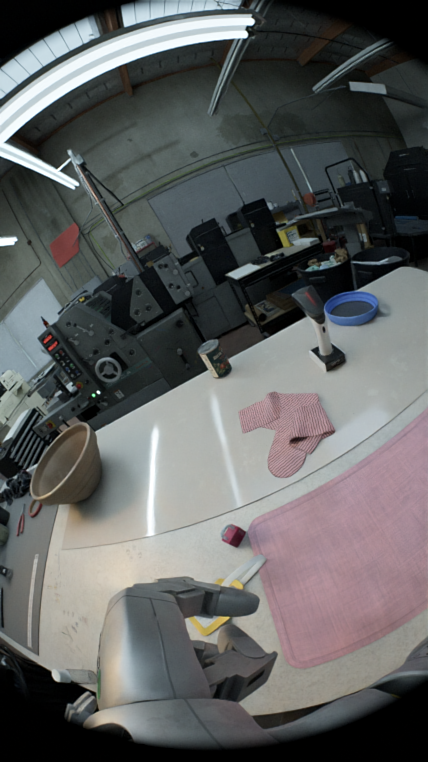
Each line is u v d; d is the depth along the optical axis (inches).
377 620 4.16
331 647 4.12
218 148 130.04
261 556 9.80
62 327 49.72
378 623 3.98
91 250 154.40
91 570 13.08
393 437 11.60
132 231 156.98
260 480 14.75
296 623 6.16
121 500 18.74
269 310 100.77
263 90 94.99
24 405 123.53
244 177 147.38
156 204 150.22
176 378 62.47
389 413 13.03
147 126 109.31
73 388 66.92
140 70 60.92
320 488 12.08
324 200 156.34
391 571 5.91
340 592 6.57
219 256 104.05
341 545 8.67
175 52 48.02
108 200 139.22
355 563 7.44
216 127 118.30
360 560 7.41
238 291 114.37
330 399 17.03
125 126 105.13
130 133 110.21
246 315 111.67
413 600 3.83
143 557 13.13
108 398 61.88
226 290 113.17
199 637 7.04
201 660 2.75
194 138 122.47
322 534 9.76
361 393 15.72
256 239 102.07
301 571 8.59
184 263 110.82
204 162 135.91
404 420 11.97
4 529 19.98
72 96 58.33
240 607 3.92
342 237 168.82
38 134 77.45
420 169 60.14
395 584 5.20
